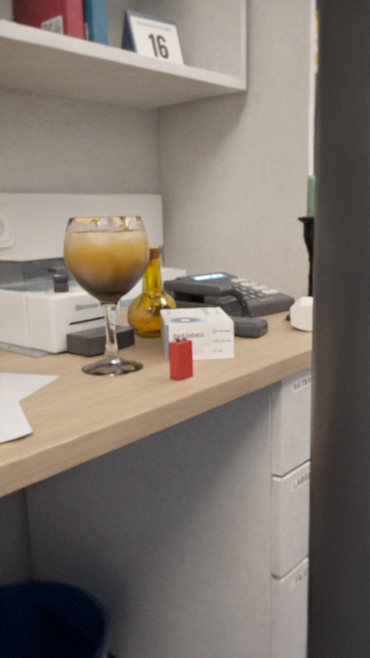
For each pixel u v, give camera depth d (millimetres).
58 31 1022
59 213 1277
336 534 61
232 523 911
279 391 814
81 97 1317
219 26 1290
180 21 1356
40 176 1287
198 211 1493
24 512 1354
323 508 62
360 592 60
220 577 948
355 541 59
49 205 1256
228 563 931
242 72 1275
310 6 1210
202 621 994
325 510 61
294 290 1346
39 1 1042
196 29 1331
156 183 1553
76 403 624
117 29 1400
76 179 1360
